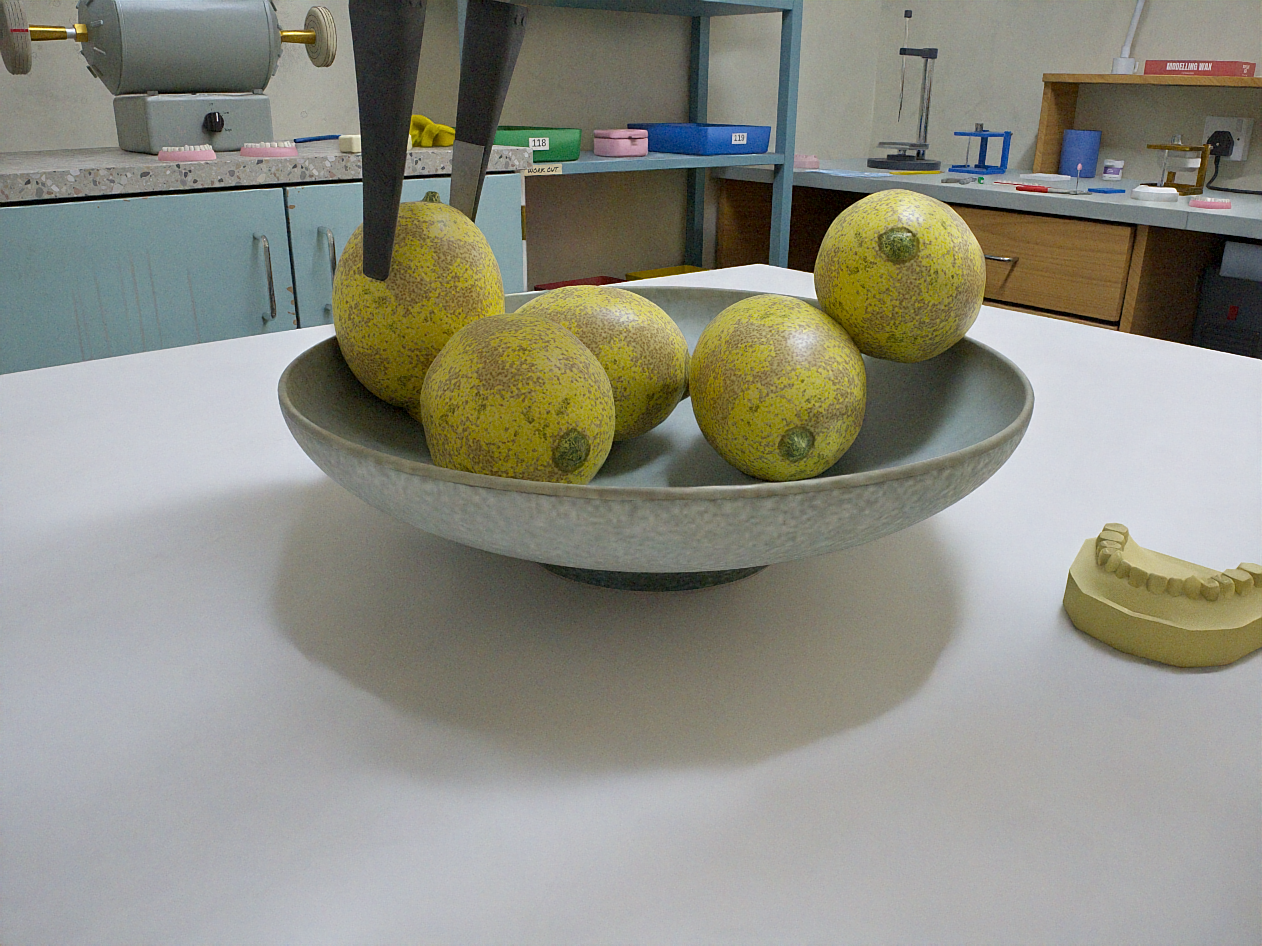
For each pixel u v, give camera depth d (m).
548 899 0.238
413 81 0.361
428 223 0.409
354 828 0.261
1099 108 2.174
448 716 0.309
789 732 0.303
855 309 0.403
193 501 0.468
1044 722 0.307
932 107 2.500
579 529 0.279
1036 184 1.836
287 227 1.226
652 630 0.360
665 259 2.327
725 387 0.398
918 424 0.433
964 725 0.306
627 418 0.439
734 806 0.271
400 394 0.419
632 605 0.377
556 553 0.295
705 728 0.304
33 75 1.424
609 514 0.274
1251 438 0.571
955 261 0.389
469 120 0.439
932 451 0.403
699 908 0.236
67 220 1.058
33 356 1.075
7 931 0.224
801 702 0.318
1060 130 2.198
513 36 0.426
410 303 0.401
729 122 2.329
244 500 0.470
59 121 1.465
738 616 0.370
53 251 1.058
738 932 0.229
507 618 0.367
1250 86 1.812
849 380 0.391
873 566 0.410
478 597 0.382
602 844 0.256
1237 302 1.766
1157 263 1.664
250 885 0.240
